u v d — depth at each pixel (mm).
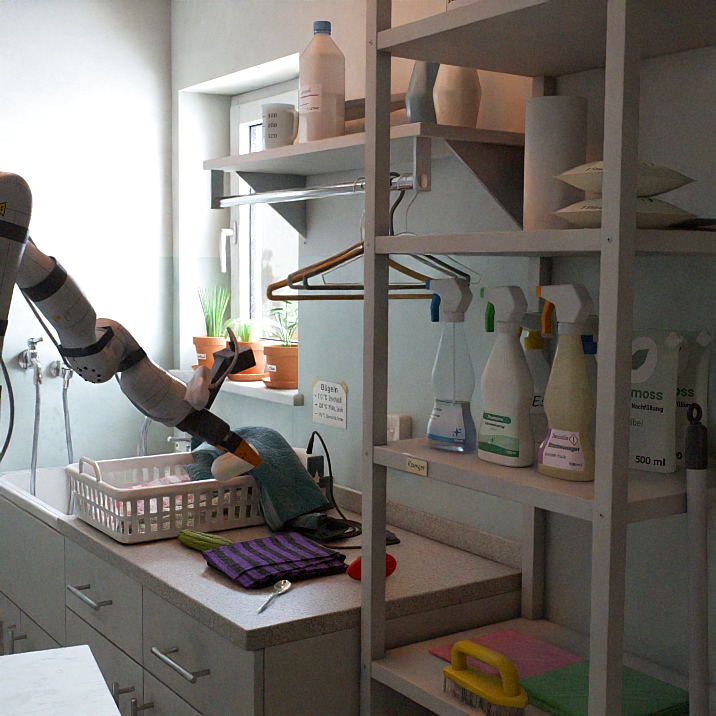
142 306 3208
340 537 2203
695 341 1547
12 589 2758
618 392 1279
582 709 1502
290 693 1702
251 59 2793
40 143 2996
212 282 3281
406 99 1980
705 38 1551
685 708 1524
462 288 1636
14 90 2944
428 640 1834
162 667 1961
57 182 3032
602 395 1292
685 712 1535
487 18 1440
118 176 3135
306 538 2061
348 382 2472
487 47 1626
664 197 1694
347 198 2445
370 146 1675
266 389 2747
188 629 1859
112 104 3108
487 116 2035
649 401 1512
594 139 1812
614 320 1271
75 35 3030
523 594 1956
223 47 2921
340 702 1760
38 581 2570
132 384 1669
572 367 1436
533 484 1412
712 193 1618
